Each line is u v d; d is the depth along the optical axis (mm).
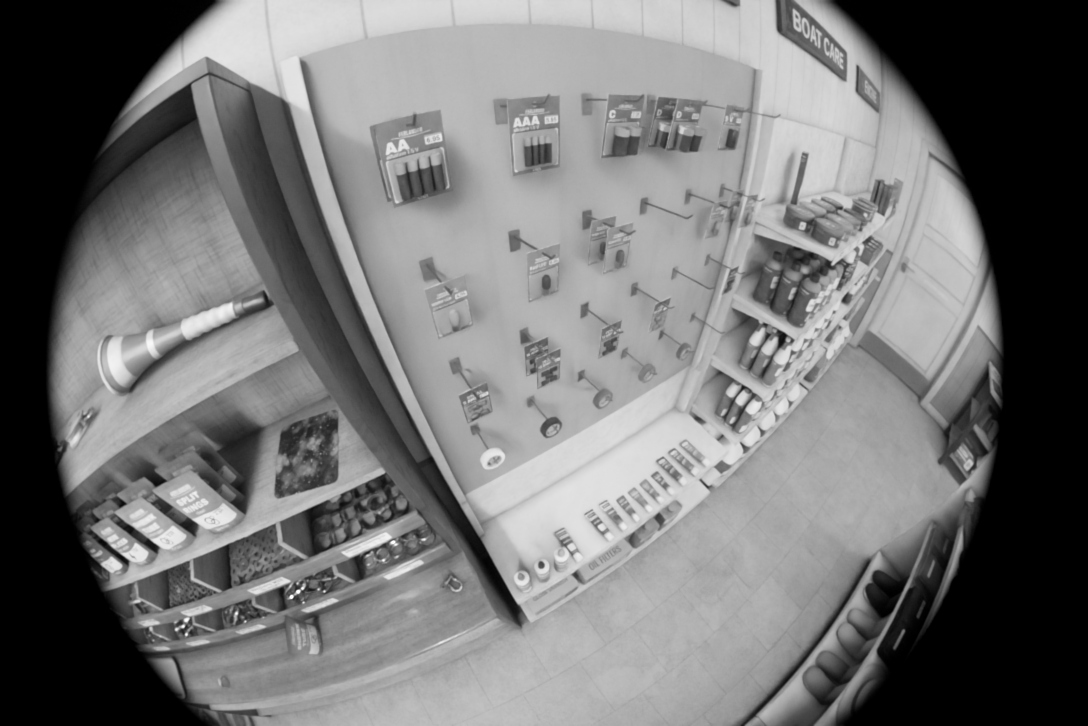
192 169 289
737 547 1542
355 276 498
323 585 720
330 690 818
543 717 1074
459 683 1206
